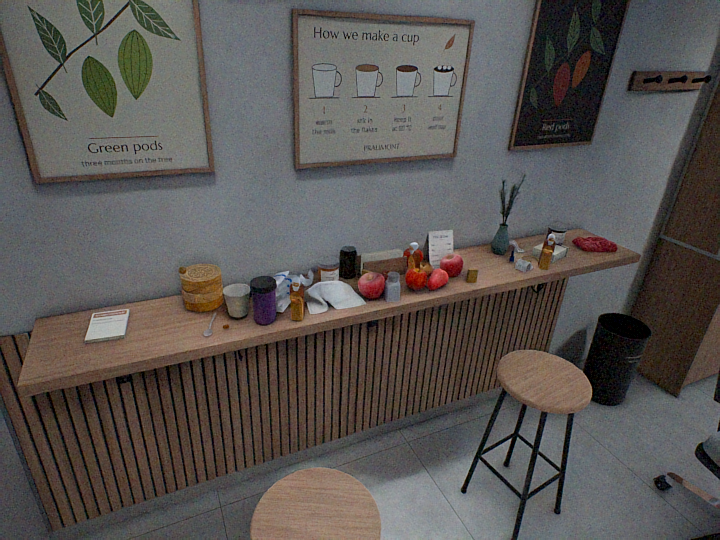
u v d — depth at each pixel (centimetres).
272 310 141.3
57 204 131.2
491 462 220.4
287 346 184.9
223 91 136.7
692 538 191.2
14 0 109.3
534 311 241.2
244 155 147.0
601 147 212.7
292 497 122.9
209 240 154.0
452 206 191.0
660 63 205.7
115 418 165.7
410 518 193.1
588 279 251.6
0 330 139.1
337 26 141.5
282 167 153.8
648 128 220.4
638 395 267.2
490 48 167.4
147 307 149.3
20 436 153.9
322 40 141.4
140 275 149.4
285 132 149.3
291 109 147.1
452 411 249.3
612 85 199.4
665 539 190.2
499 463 220.1
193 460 189.7
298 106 146.2
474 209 196.6
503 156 191.0
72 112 123.0
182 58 128.1
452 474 213.4
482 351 237.2
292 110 147.3
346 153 160.4
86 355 126.7
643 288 274.7
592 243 204.1
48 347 129.2
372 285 155.6
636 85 202.7
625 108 208.5
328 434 215.4
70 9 114.1
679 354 261.3
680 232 250.9
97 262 142.3
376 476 210.7
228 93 137.5
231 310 143.2
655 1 189.8
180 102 132.5
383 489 204.8
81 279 142.4
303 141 152.3
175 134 135.4
